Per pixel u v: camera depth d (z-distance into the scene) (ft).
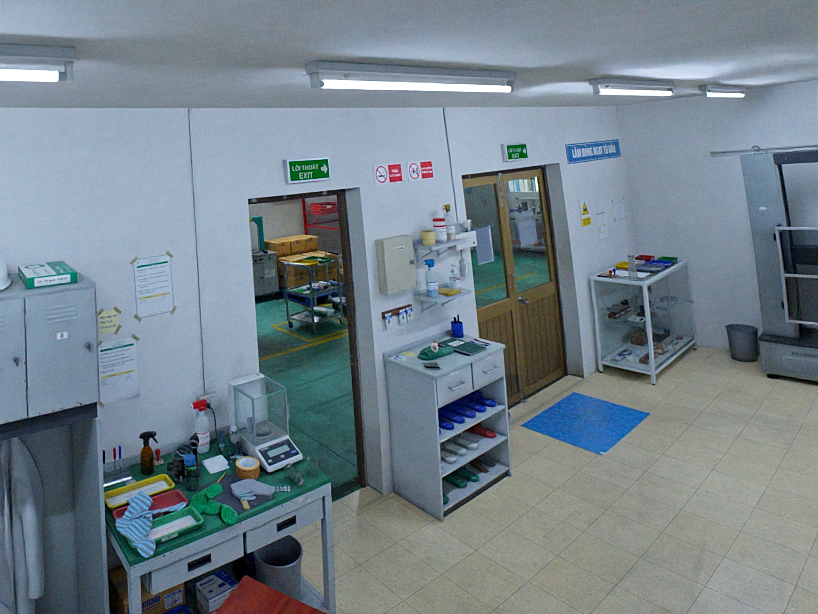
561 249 14.418
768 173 12.107
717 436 9.575
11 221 7.630
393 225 11.044
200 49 4.512
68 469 7.270
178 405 8.209
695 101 14.845
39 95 6.778
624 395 12.179
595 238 14.919
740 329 13.169
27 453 6.933
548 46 5.182
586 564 7.044
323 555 6.747
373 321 10.323
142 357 8.103
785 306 11.109
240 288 9.105
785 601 5.379
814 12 4.114
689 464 8.899
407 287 10.607
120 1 3.084
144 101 7.991
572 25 4.263
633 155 16.482
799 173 12.303
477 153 12.837
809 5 3.844
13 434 5.896
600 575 6.757
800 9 3.980
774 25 4.628
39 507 6.932
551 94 10.790
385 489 9.724
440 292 10.874
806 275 10.774
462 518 8.694
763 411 10.036
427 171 11.830
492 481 9.517
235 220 9.314
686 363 13.264
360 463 10.133
